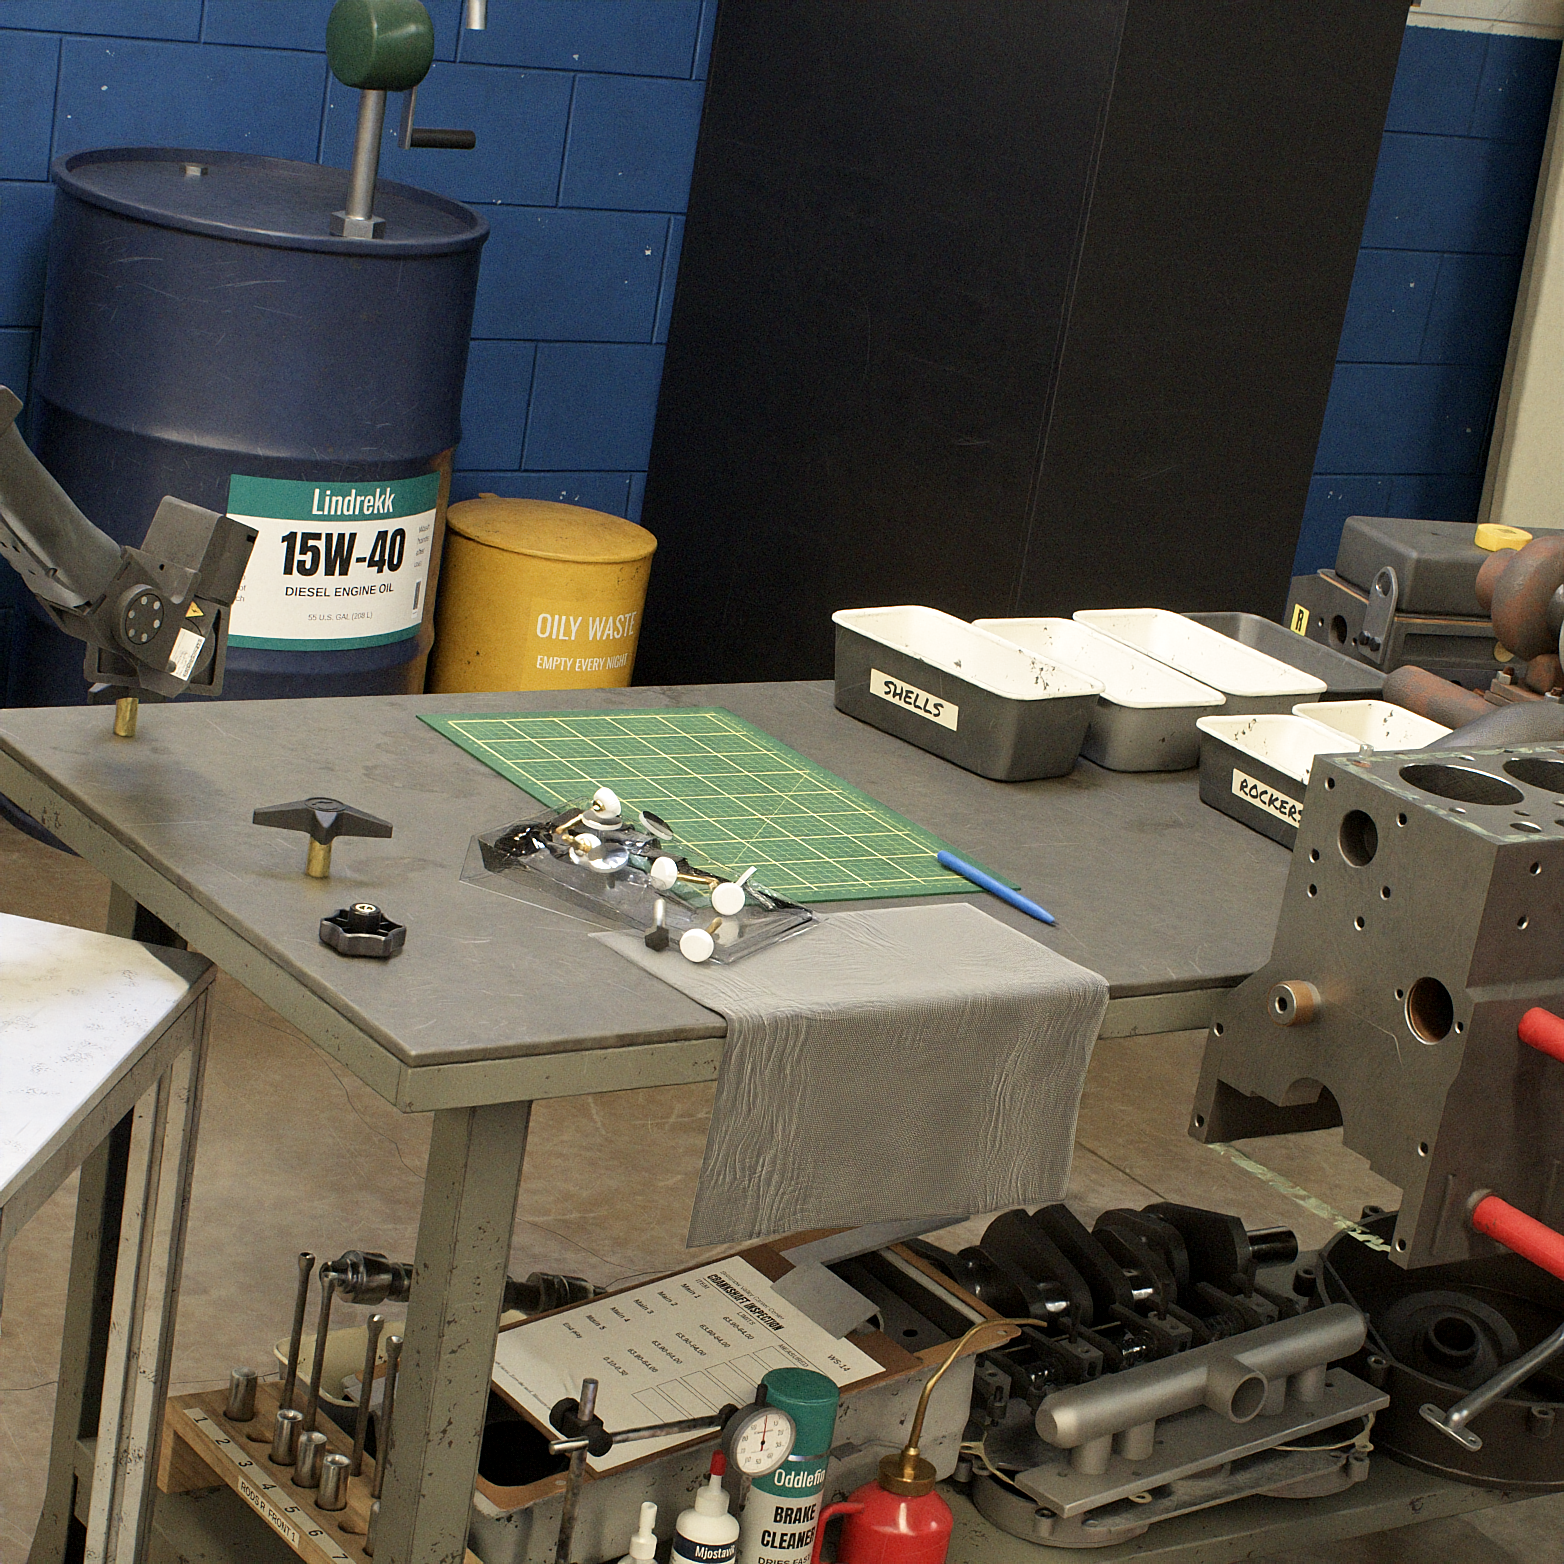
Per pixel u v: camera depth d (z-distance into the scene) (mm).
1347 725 3546
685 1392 3211
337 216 5073
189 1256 4181
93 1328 3286
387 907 2826
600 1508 3146
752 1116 2765
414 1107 2593
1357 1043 2816
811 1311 3325
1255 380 5522
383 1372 3236
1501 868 2701
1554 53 6941
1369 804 2788
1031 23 5303
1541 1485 3613
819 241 5721
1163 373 5419
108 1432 2985
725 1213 2784
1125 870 3195
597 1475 3099
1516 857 2706
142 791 2978
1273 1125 2996
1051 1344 3512
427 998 2671
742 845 3085
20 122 5339
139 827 2900
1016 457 5396
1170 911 3114
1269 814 3334
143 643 2775
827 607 5771
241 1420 3169
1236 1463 3439
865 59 5602
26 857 5246
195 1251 4195
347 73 4995
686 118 5951
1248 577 5656
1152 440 5453
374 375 5106
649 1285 3358
